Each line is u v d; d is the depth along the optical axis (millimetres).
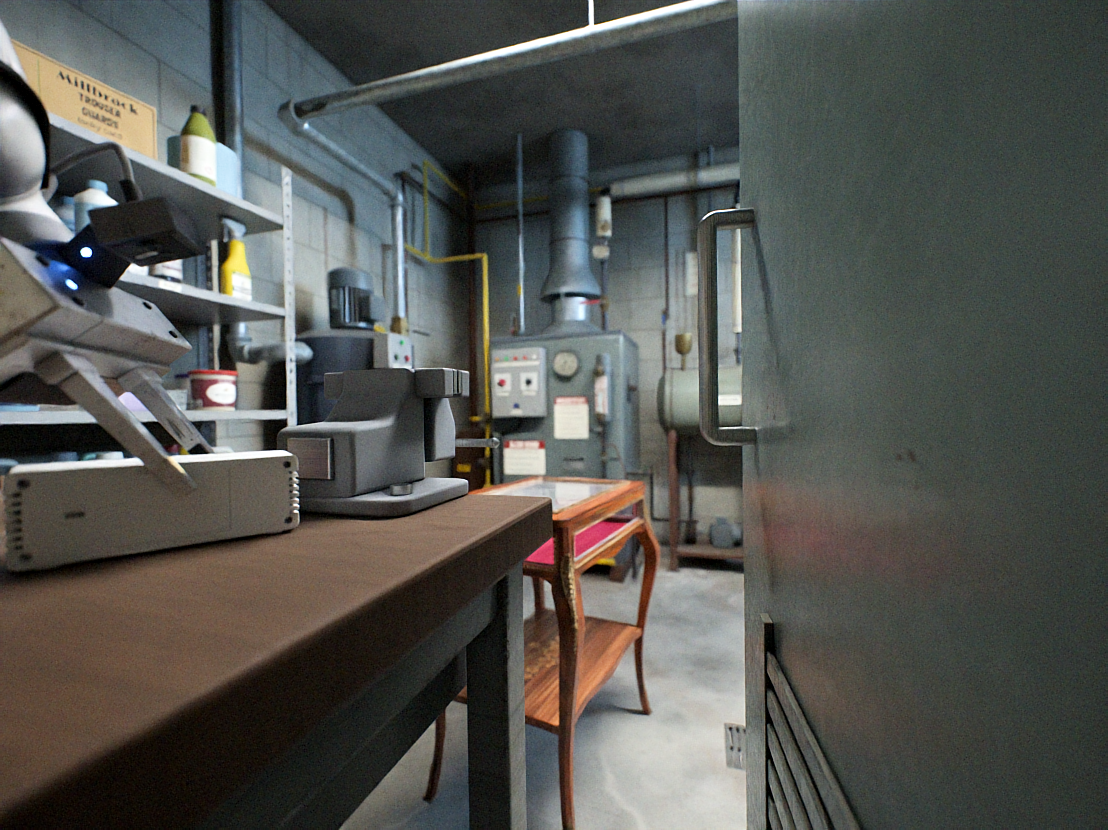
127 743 125
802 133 370
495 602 405
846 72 286
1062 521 139
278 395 2190
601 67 2577
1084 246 130
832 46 307
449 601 278
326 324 2470
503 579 408
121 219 290
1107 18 123
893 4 230
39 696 142
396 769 1349
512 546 368
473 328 3547
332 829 283
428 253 3161
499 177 3761
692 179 2729
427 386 472
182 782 137
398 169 3065
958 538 186
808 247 359
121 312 303
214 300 1471
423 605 253
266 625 188
